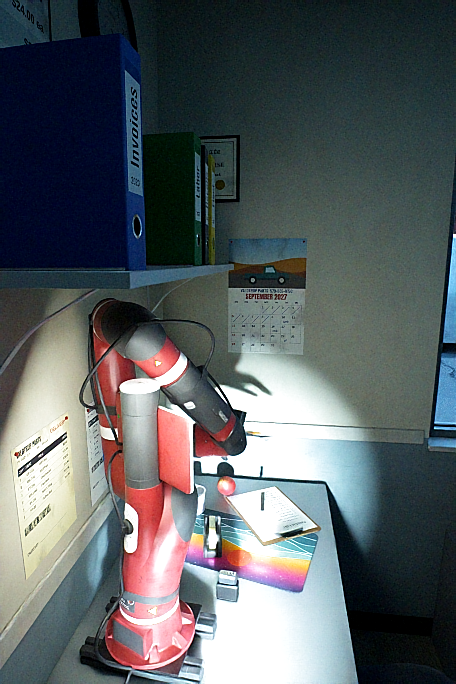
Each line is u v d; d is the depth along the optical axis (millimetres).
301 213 1605
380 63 1468
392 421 1707
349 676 929
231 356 1751
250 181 1608
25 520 834
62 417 969
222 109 1573
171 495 942
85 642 972
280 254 1643
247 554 1331
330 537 1416
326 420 1746
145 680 921
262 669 948
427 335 1624
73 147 572
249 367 1749
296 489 1718
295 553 1335
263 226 1634
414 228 1558
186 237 1008
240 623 1075
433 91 1462
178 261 1023
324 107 1522
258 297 1687
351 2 1444
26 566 839
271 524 1477
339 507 1811
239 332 1725
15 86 570
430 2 1409
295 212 1607
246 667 953
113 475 1050
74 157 574
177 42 1549
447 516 1751
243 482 1774
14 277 564
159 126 1616
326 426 1739
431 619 1850
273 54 1512
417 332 1627
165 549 906
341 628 1057
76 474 1047
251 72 1534
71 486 1019
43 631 906
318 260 1629
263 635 1039
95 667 950
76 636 1031
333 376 1707
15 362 795
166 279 707
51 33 848
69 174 580
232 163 1593
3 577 770
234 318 1717
